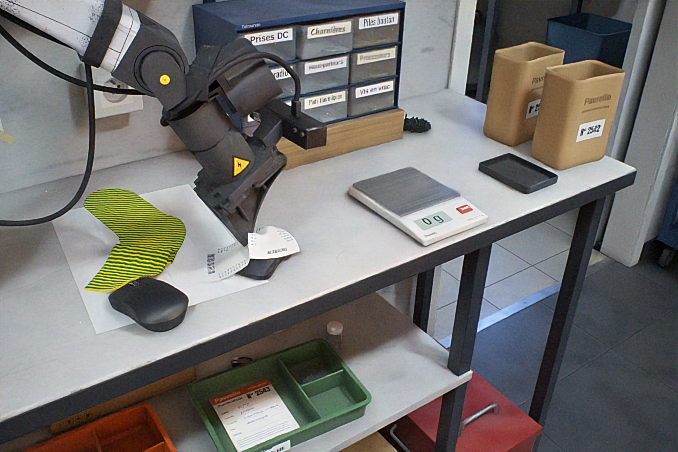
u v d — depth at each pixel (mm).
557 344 1331
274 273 830
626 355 2014
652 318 2176
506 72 1147
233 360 1151
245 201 782
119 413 996
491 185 1058
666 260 2408
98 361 684
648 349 2041
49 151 1014
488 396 1477
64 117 1005
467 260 1039
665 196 2377
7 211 945
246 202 783
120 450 983
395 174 1029
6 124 959
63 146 1023
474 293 1055
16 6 573
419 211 939
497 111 1189
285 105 790
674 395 1870
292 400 1082
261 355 1178
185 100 648
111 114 1005
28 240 880
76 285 797
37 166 1013
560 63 1172
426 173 1089
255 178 739
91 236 892
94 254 855
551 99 1084
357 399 1074
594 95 1065
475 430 1390
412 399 1095
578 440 1721
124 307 736
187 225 924
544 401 1411
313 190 1026
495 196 1025
